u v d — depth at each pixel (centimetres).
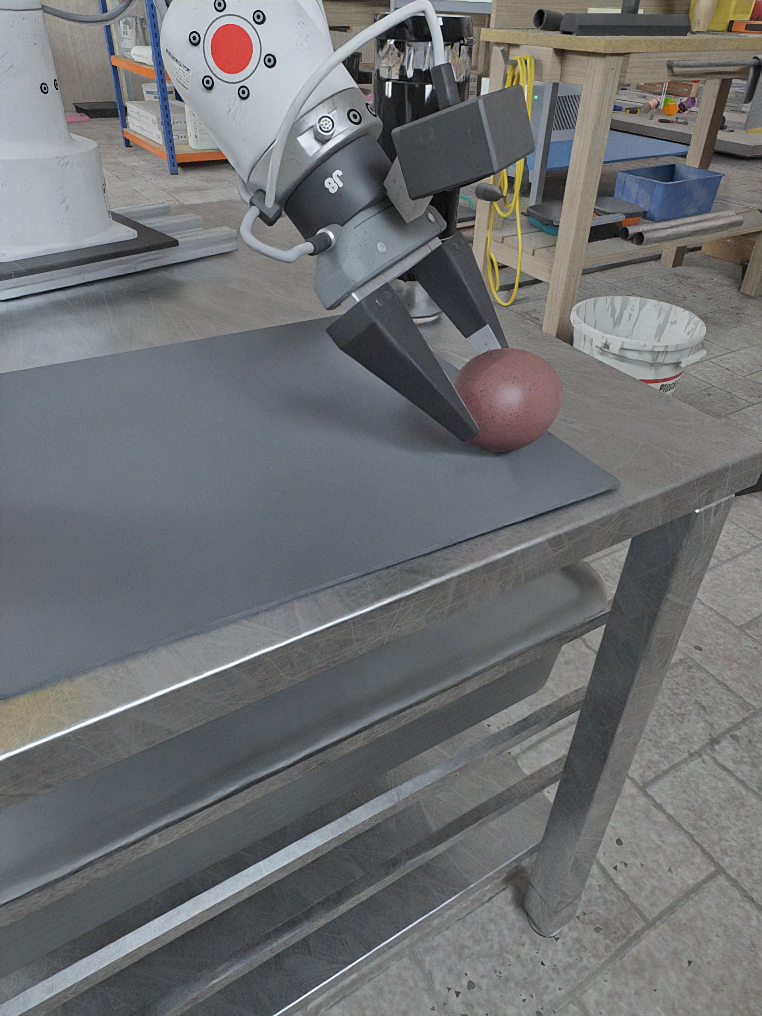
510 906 81.5
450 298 43.8
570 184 187.3
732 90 573.8
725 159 464.5
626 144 364.6
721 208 250.6
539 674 58.6
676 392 189.1
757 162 458.5
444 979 75.4
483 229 221.1
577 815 65.4
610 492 40.3
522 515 37.5
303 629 30.8
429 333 58.5
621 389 51.2
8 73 57.0
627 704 55.2
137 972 61.9
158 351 52.9
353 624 32.0
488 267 211.8
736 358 208.1
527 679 57.8
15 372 49.4
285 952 63.5
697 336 159.3
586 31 172.1
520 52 185.1
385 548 35.0
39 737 26.0
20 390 47.2
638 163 446.8
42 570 33.0
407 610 33.6
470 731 83.2
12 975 61.5
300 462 41.1
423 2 31.7
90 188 63.4
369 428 44.5
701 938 79.5
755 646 115.4
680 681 109.0
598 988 75.2
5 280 60.0
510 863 71.1
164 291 64.2
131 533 35.4
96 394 47.1
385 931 65.2
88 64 541.5
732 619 120.3
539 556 37.3
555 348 56.8
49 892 36.2
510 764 79.8
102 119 525.5
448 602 35.1
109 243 65.8
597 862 86.0
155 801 40.6
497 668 49.0
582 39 168.3
